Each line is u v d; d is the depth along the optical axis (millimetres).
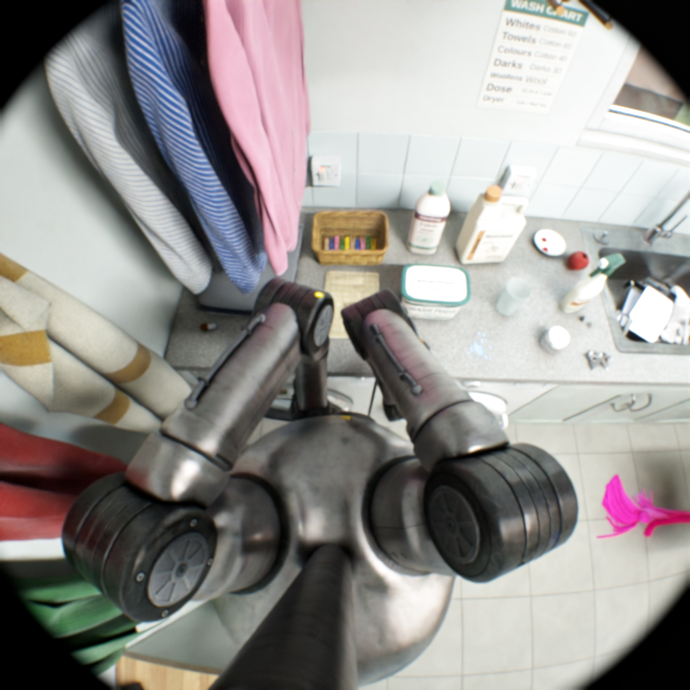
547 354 1034
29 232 547
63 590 464
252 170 520
